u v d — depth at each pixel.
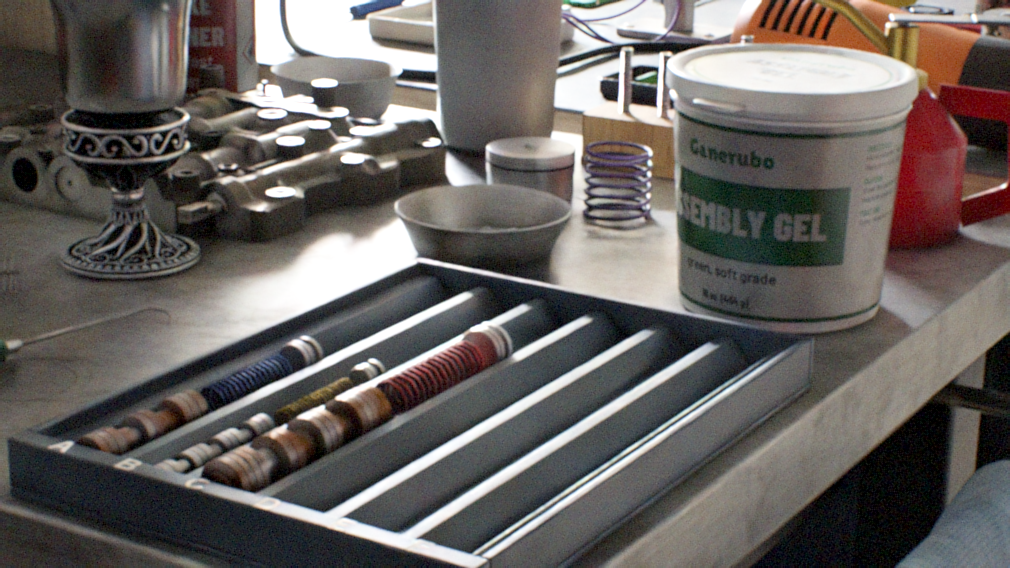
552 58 1.184
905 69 0.903
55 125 1.129
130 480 0.681
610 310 0.866
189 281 0.950
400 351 0.832
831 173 0.867
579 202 1.093
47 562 0.702
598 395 0.793
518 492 0.695
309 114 1.154
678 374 0.798
